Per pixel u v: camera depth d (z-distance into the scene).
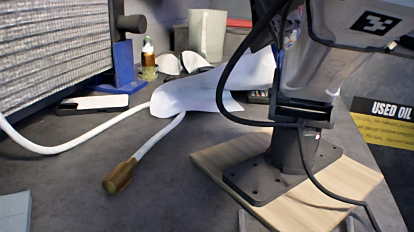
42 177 0.321
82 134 0.429
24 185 0.304
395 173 1.099
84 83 0.668
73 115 0.493
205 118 0.508
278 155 0.330
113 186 0.295
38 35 0.371
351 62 0.169
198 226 0.270
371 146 1.076
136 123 0.475
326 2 0.112
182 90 0.557
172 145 0.413
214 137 0.442
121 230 0.258
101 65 0.550
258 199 0.284
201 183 0.333
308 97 0.279
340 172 0.351
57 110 0.481
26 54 0.358
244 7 1.620
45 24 0.381
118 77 0.593
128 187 0.318
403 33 0.119
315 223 0.267
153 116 0.505
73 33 0.448
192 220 0.277
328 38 0.148
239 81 0.542
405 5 0.097
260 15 0.394
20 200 0.263
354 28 0.126
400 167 1.080
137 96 0.597
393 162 1.079
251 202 0.288
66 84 0.457
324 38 0.149
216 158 0.370
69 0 0.419
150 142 0.388
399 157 1.061
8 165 0.337
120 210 0.283
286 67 0.275
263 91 0.610
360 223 0.278
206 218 0.280
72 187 0.310
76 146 0.394
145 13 0.910
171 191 0.317
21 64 0.352
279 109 0.328
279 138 0.322
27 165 0.341
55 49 0.415
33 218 0.258
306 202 0.296
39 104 0.531
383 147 1.063
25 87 0.367
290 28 0.402
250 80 0.548
